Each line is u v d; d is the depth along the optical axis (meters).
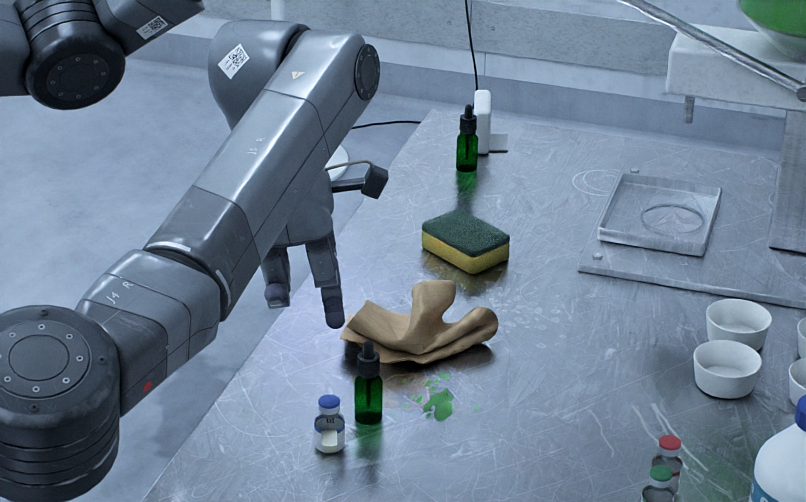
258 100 1.277
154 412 3.098
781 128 4.043
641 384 1.681
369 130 4.217
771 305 1.822
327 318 1.526
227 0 4.371
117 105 4.344
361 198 3.881
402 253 1.920
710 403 1.652
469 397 1.658
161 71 4.540
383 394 1.662
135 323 1.086
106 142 4.142
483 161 2.138
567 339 1.757
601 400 1.655
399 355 1.714
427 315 1.724
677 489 1.513
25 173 3.985
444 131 2.218
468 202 2.035
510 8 4.118
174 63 4.528
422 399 1.654
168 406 3.116
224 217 1.162
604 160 2.144
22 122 4.246
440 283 1.768
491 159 2.143
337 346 1.741
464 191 2.062
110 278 1.112
